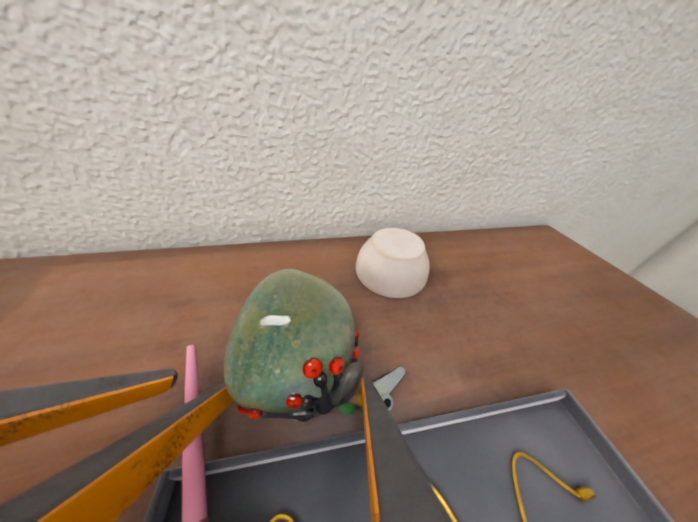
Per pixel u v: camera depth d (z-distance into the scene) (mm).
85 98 187
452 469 142
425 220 368
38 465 130
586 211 451
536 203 401
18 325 194
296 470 136
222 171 250
